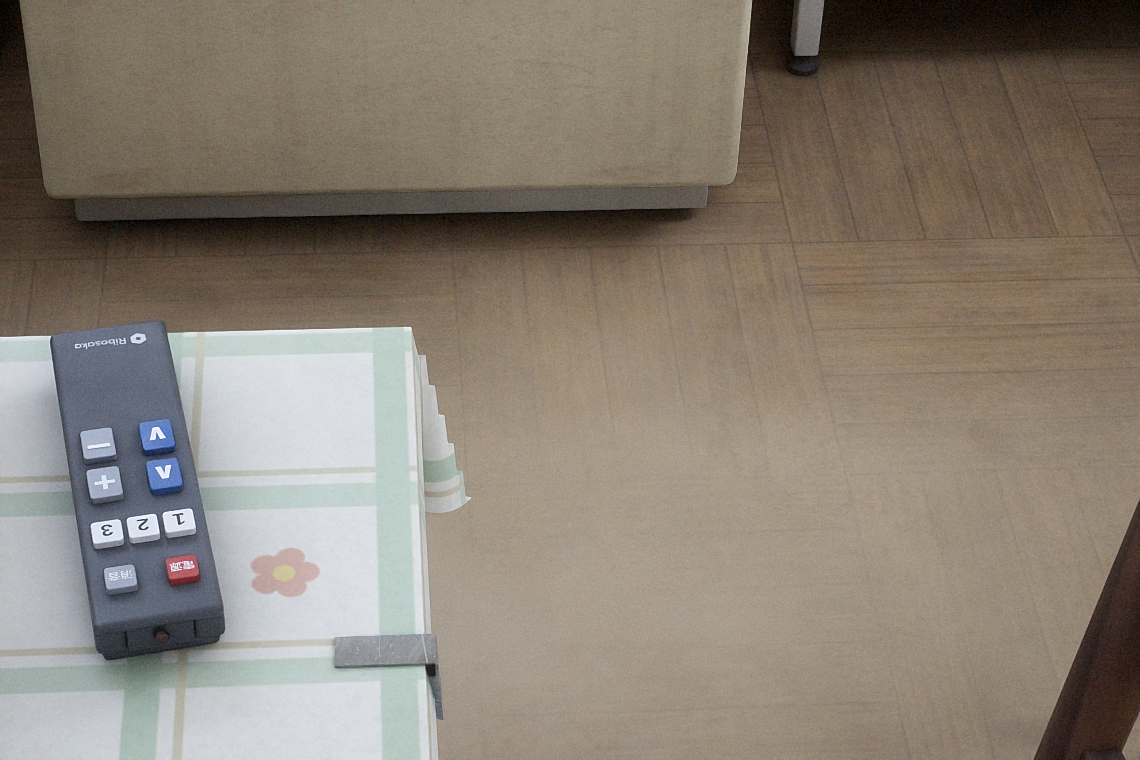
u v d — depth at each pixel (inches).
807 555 80.29
